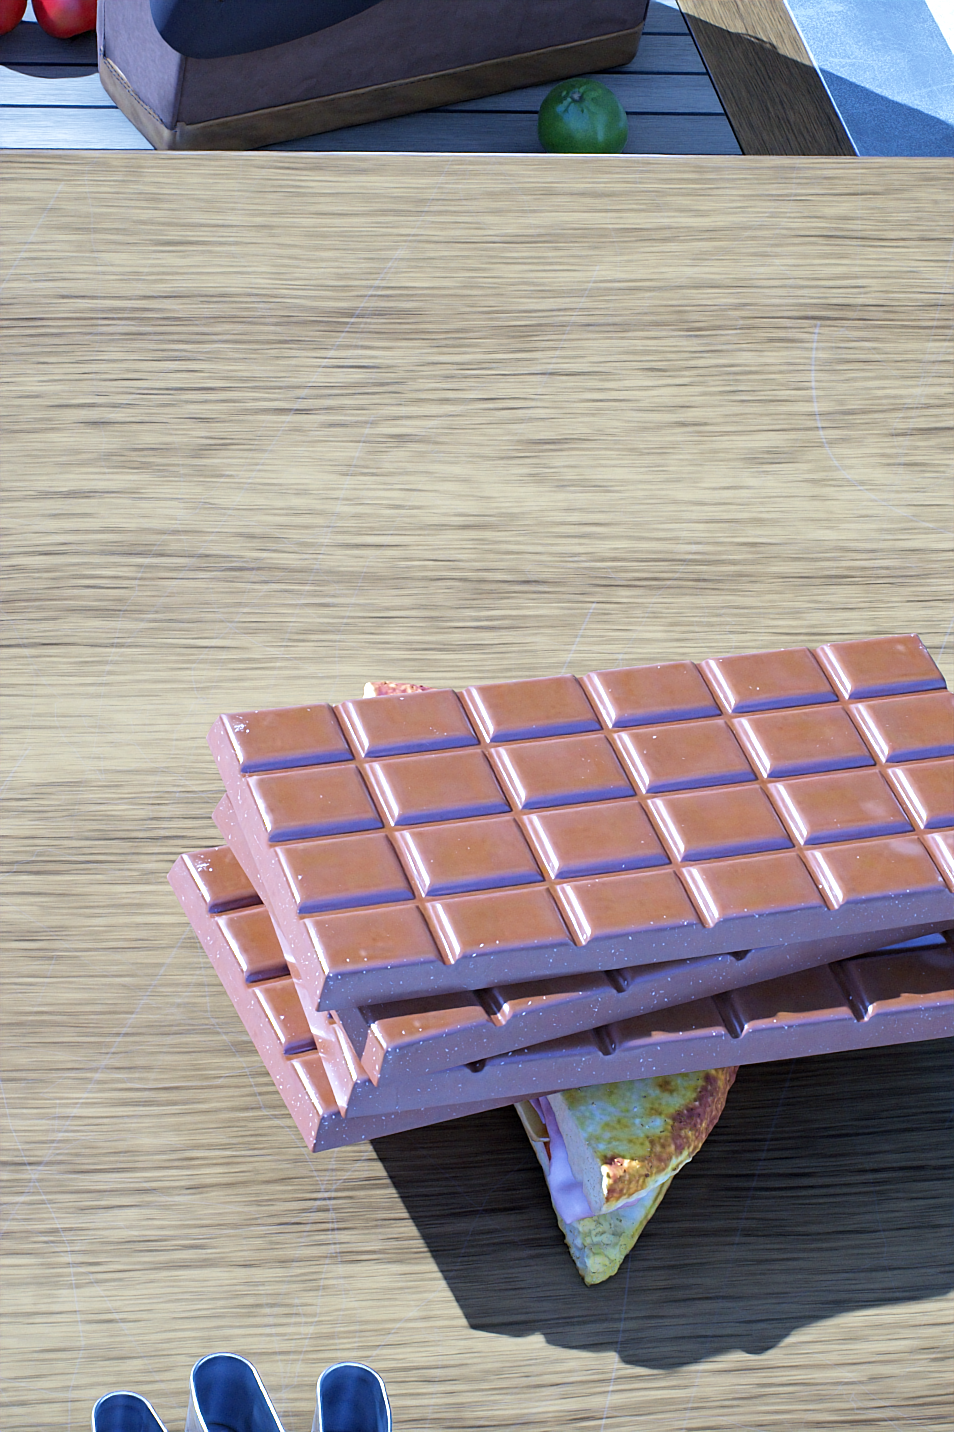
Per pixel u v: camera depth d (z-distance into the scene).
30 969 0.742
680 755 0.728
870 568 0.879
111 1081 0.723
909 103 2.688
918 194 1.005
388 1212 0.708
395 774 0.711
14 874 0.761
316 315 0.922
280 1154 0.715
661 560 0.870
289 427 0.887
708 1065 0.698
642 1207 0.713
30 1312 0.678
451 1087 0.680
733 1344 0.697
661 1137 0.695
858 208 0.995
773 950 0.705
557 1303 0.698
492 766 0.720
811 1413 0.687
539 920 0.687
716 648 0.849
